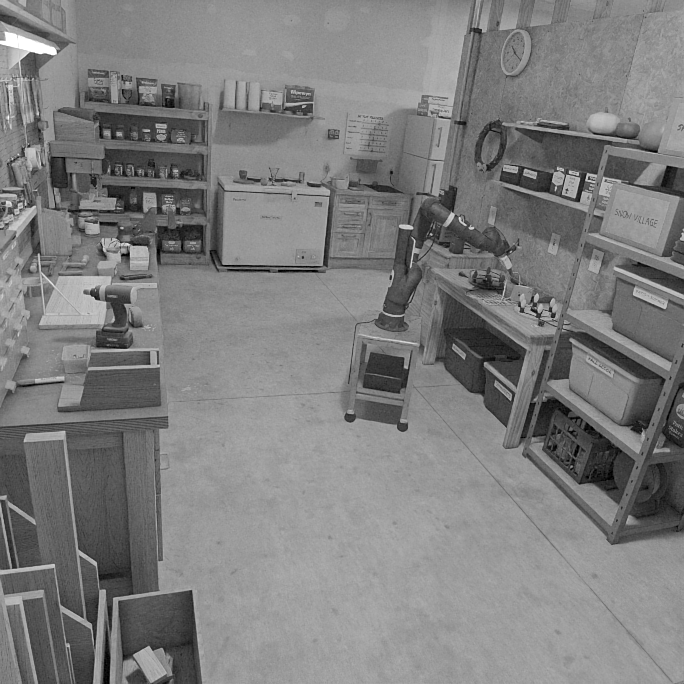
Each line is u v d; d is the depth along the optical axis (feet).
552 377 12.328
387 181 22.686
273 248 20.002
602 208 10.112
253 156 20.741
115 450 5.963
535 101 12.568
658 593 7.966
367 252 21.561
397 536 8.553
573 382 9.978
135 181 18.458
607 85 10.562
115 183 18.298
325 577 7.669
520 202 13.213
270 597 7.264
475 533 8.785
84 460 5.901
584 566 8.339
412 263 10.972
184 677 6.004
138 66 18.462
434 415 12.066
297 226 19.942
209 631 6.703
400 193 21.003
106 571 6.555
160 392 5.640
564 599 7.713
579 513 9.489
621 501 8.621
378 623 7.064
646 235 8.325
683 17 8.958
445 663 6.628
